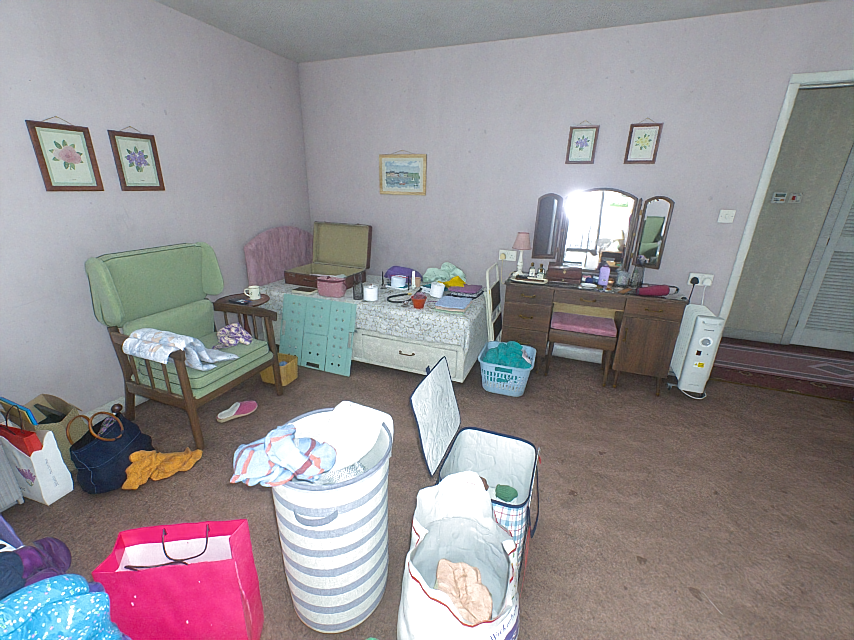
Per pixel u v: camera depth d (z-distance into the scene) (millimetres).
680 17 2388
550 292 2777
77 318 2157
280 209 3496
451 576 1208
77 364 2189
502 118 2958
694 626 1313
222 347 2355
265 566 1486
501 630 981
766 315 3698
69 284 2101
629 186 2782
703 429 2380
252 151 3115
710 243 2705
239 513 1719
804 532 1682
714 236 2684
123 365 2170
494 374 2708
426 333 2738
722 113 2471
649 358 2662
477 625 895
